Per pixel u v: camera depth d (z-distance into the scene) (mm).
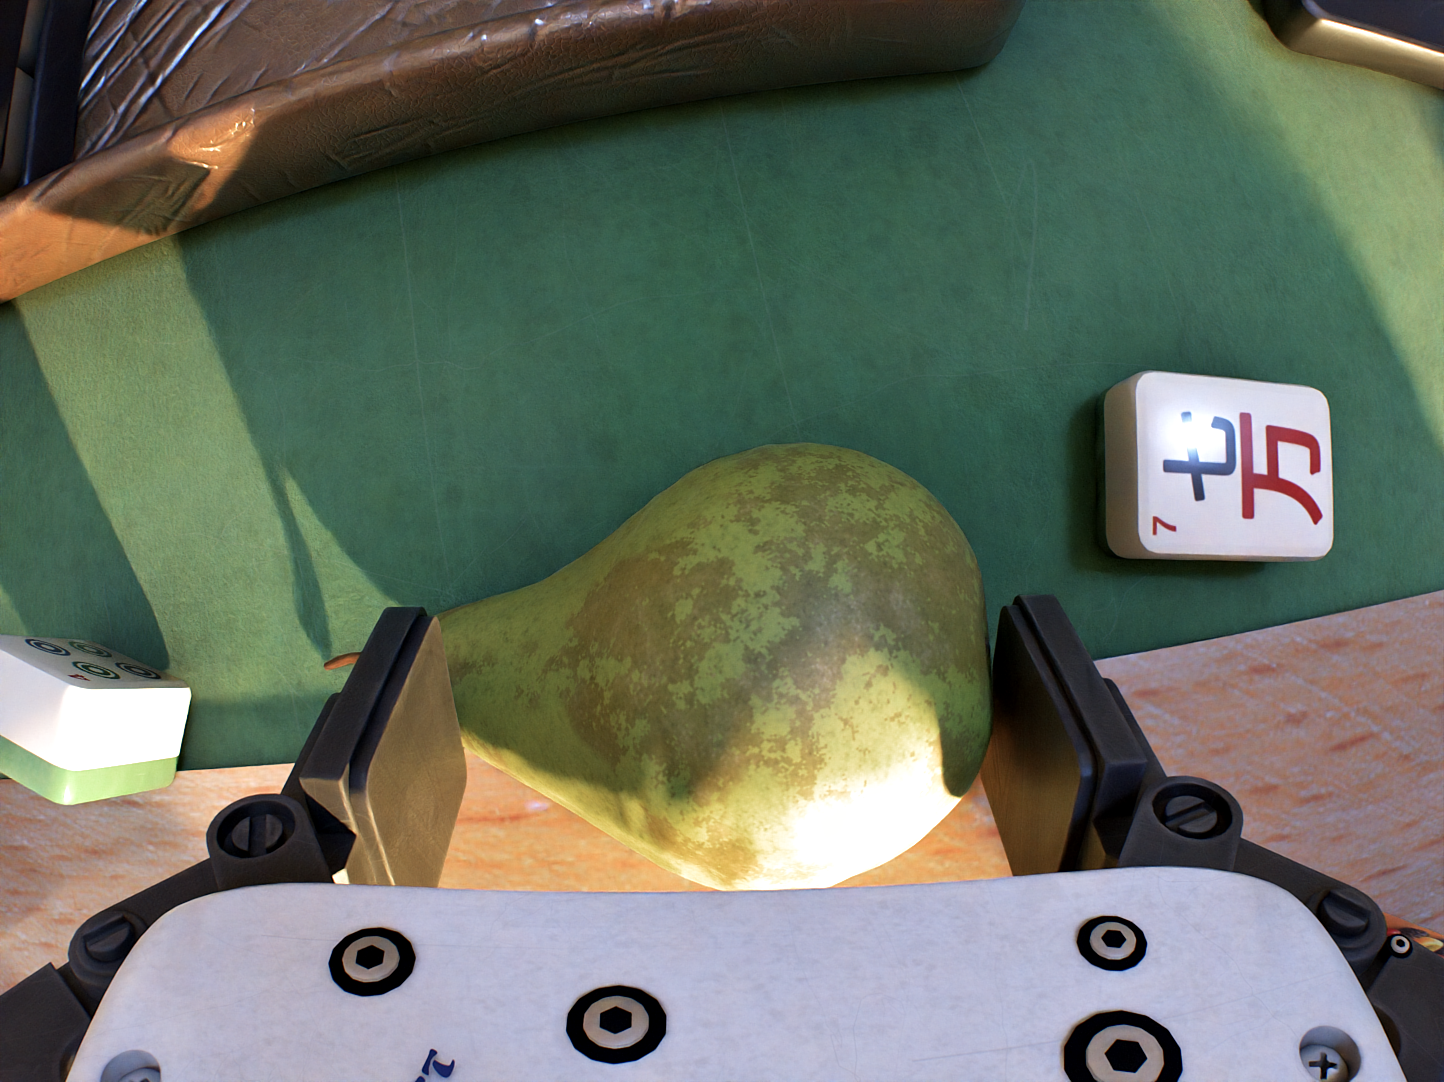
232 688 169
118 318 171
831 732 111
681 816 117
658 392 169
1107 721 107
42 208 136
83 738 131
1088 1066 54
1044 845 114
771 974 63
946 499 169
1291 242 169
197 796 167
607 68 147
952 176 169
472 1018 59
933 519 124
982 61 162
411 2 165
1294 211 169
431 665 131
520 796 167
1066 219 169
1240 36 169
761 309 169
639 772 118
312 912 67
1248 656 166
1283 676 166
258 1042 56
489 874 166
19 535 170
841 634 112
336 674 169
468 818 167
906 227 169
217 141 137
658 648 116
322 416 170
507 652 138
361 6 165
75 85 161
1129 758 101
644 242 170
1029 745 122
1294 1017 56
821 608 113
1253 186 169
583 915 68
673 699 114
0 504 170
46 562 170
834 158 170
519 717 134
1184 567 168
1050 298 169
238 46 165
